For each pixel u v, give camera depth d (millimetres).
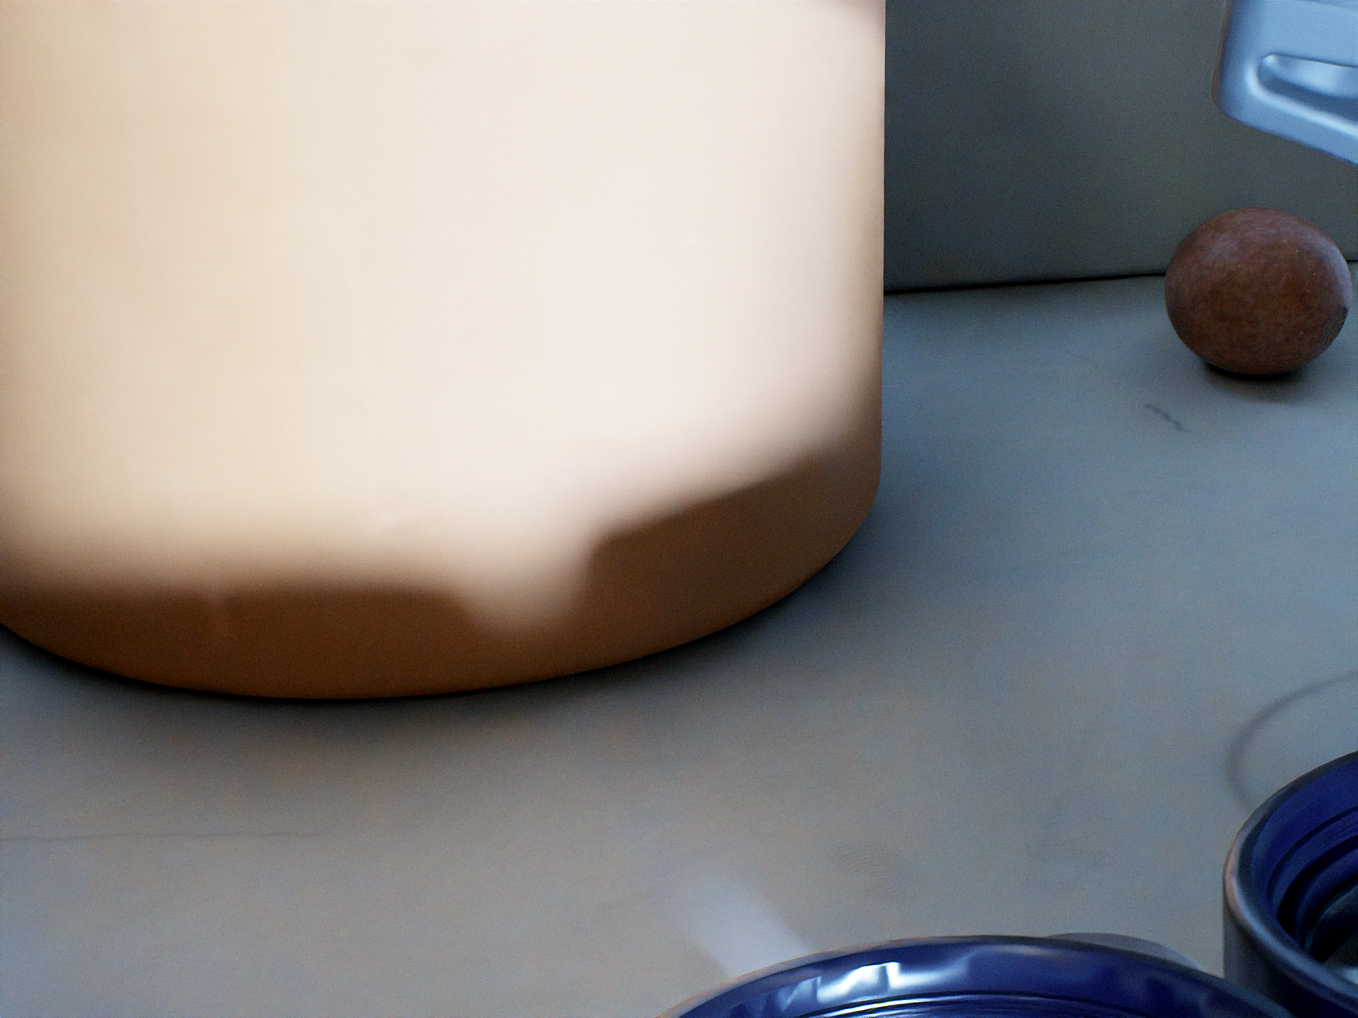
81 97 385
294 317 389
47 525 414
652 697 408
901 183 540
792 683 409
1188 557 439
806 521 427
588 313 394
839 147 416
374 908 362
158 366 395
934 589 434
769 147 403
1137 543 445
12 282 402
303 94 378
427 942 354
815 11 405
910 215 542
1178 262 499
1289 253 488
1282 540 443
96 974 351
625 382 400
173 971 351
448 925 357
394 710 408
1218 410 490
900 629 423
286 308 388
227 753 400
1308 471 465
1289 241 489
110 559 410
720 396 408
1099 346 518
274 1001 344
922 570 440
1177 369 507
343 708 410
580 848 372
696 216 398
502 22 378
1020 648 416
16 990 349
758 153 402
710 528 413
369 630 404
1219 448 475
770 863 366
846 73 415
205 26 376
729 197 400
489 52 379
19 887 370
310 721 407
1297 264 488
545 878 366
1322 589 427
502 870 368
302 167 381
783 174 406
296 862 373
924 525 454
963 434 486
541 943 353
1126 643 415
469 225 386
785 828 374
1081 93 537
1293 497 457
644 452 404
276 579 402
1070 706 399
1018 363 513
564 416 398
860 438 438
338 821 381
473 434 395
